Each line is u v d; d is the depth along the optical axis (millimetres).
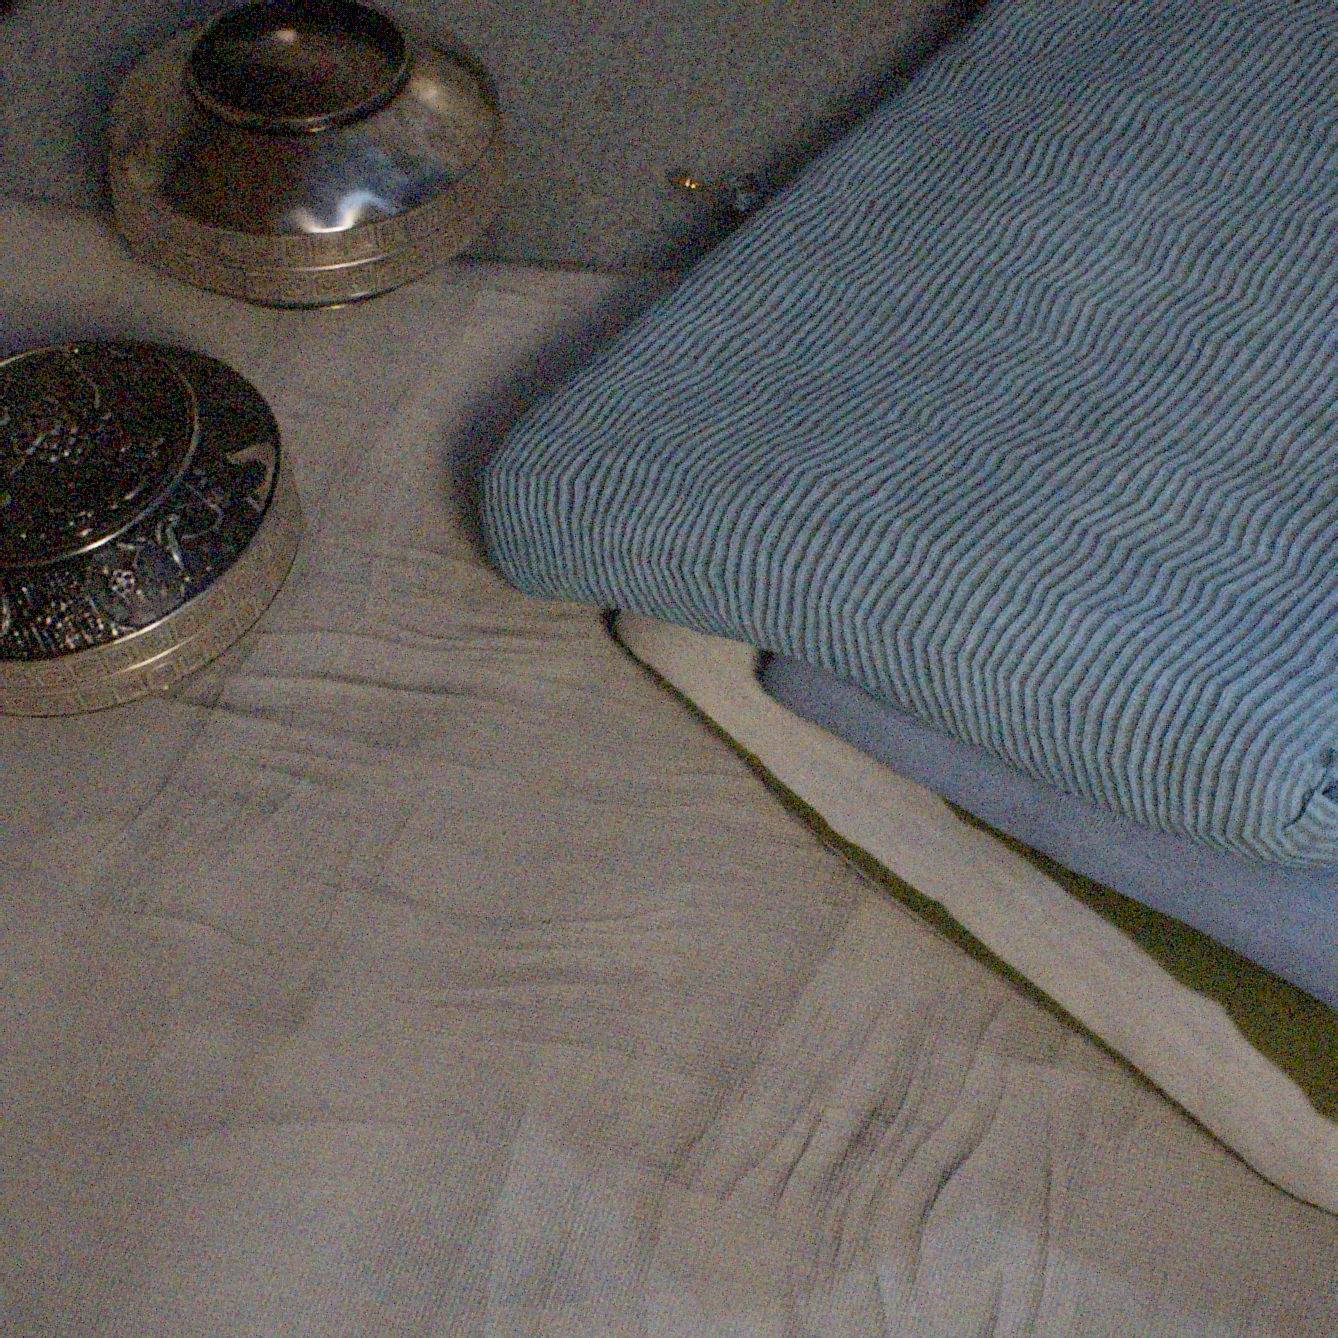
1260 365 454
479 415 511
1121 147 488
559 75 561
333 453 510
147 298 536
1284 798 389
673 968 443
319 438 512
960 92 516
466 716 474
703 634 462
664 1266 415
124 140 517
